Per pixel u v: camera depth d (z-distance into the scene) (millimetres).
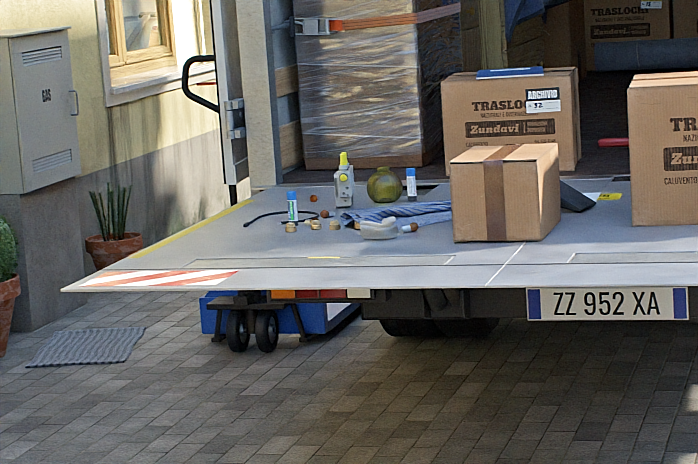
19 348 7276
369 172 5599
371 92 5631
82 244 8747
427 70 5696
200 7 10580
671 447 5298
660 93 4190
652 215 4247
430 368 6466
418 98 5595
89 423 6022
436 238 4286
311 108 5697
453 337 6941
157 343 7193
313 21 5598
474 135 5355
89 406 6251
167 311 7826
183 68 6670
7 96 7414
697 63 8560
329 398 6136
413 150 5628
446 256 4040
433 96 5774
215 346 7066
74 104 7960
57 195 7847
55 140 7761
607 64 8668
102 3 9011
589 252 3968
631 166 4237
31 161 7527
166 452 5607
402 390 6178
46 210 7736
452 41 6073
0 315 7041
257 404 6121
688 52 8543
